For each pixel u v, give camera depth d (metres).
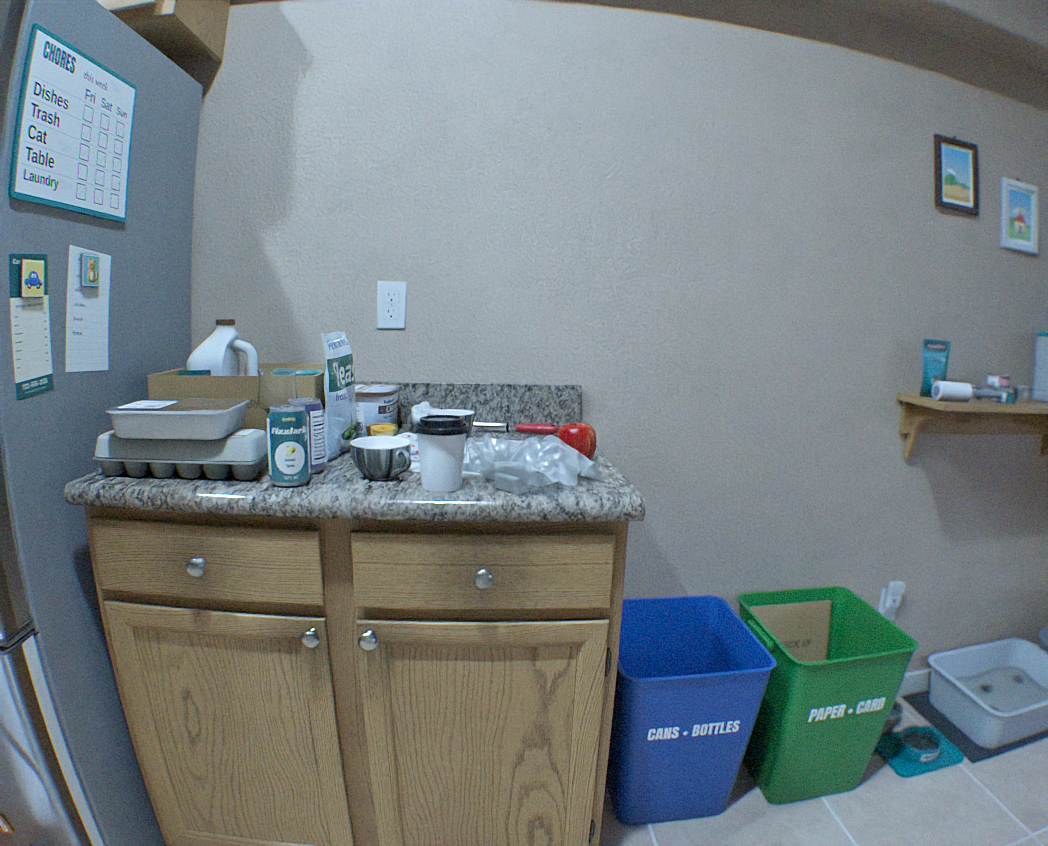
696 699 1.258
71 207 0.860
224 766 0.975
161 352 1.253
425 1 1.367
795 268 1.561
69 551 0.897
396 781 1.002
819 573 1.710
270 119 1.380
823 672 1.280
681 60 1.448
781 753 1.343
